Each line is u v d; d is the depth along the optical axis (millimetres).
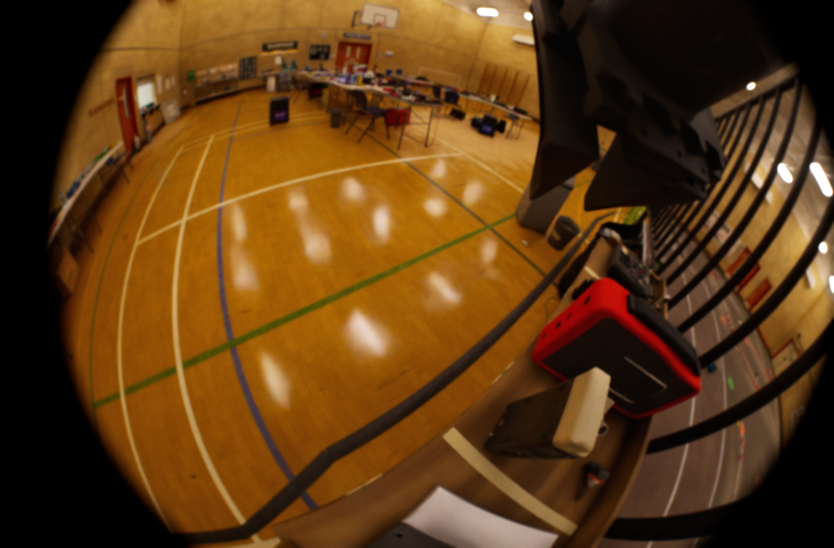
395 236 1802
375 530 95
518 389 259
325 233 1628
